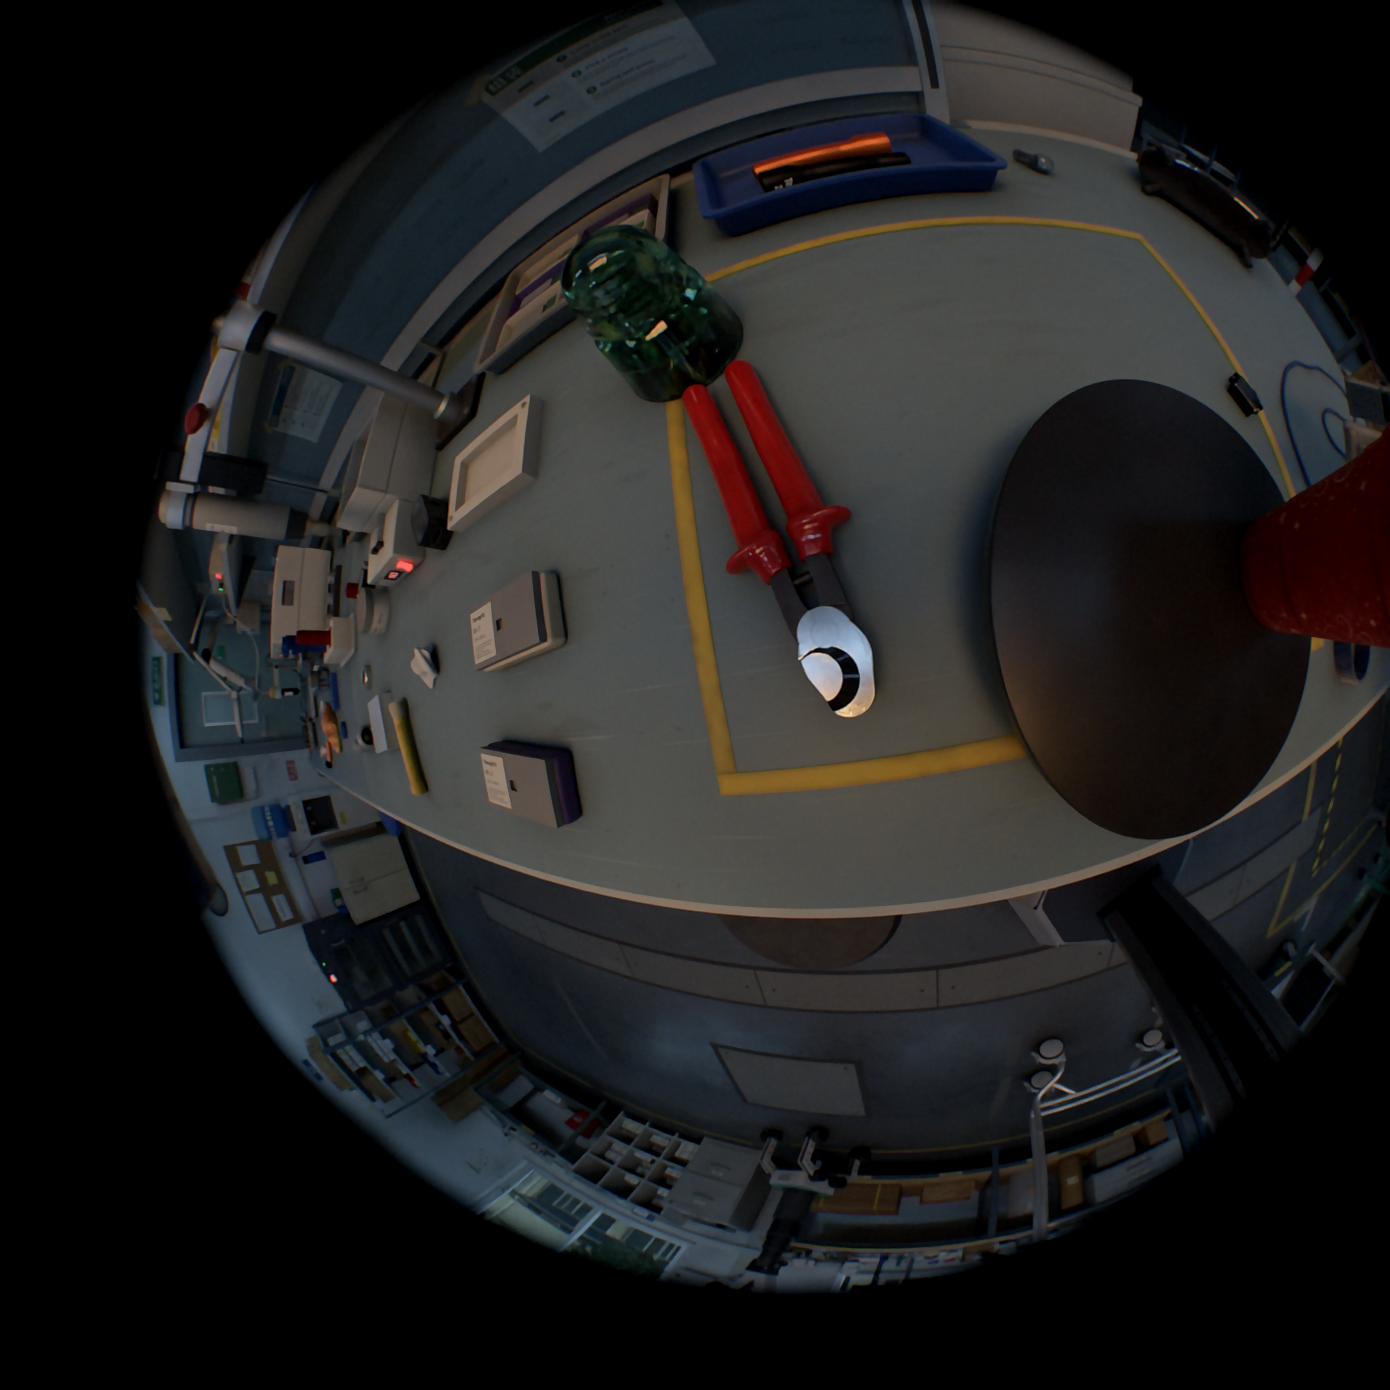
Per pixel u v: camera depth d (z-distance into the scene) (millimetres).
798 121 169
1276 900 426
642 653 211
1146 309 125
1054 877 151
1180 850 483
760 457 179
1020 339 155
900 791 172
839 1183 554
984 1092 737
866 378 179
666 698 206
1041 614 118
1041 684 118
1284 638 80
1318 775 430
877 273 176
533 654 225
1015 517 121
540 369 255
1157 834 100
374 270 135
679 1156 942
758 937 494
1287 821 483
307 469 343
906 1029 864
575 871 229
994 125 132
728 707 196
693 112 133
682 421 208
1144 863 512
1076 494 114
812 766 184
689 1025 1090
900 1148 783
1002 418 160
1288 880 416
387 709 318
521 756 211
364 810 1609
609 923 1177
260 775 834
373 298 174
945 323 166
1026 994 765
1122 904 502
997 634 123
